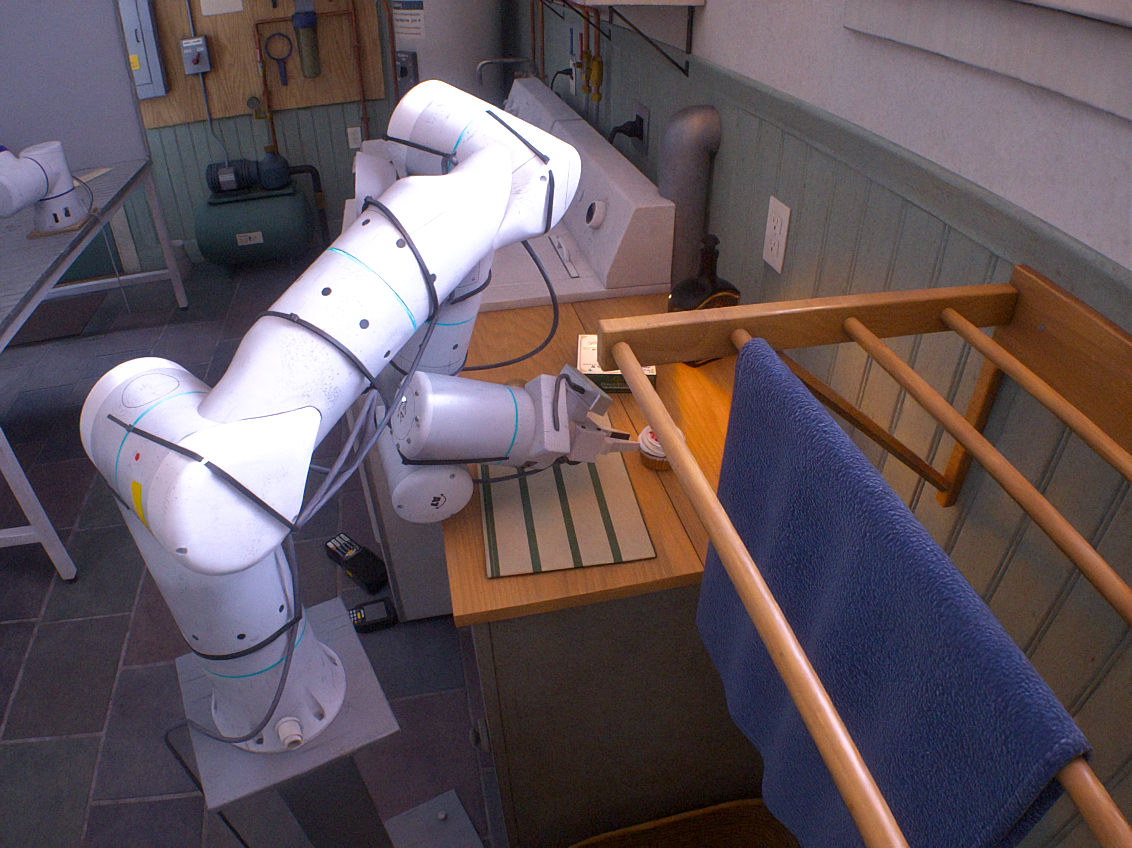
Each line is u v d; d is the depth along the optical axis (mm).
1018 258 672
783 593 556
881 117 859
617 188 1467
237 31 3287
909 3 732
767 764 631
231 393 525
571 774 1143
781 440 532
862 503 434
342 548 2071
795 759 552
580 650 947
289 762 731
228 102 3478
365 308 566
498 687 955
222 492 500
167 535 483
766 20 1086
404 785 1542
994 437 752
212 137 3573
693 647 1005
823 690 329
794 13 1003
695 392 1193
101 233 3692
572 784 1165
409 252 582
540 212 670
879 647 433
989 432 759
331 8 3343
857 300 629
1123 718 591
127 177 2777
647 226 1398
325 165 3818
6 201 2011
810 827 563
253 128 3606
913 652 396
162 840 1392
